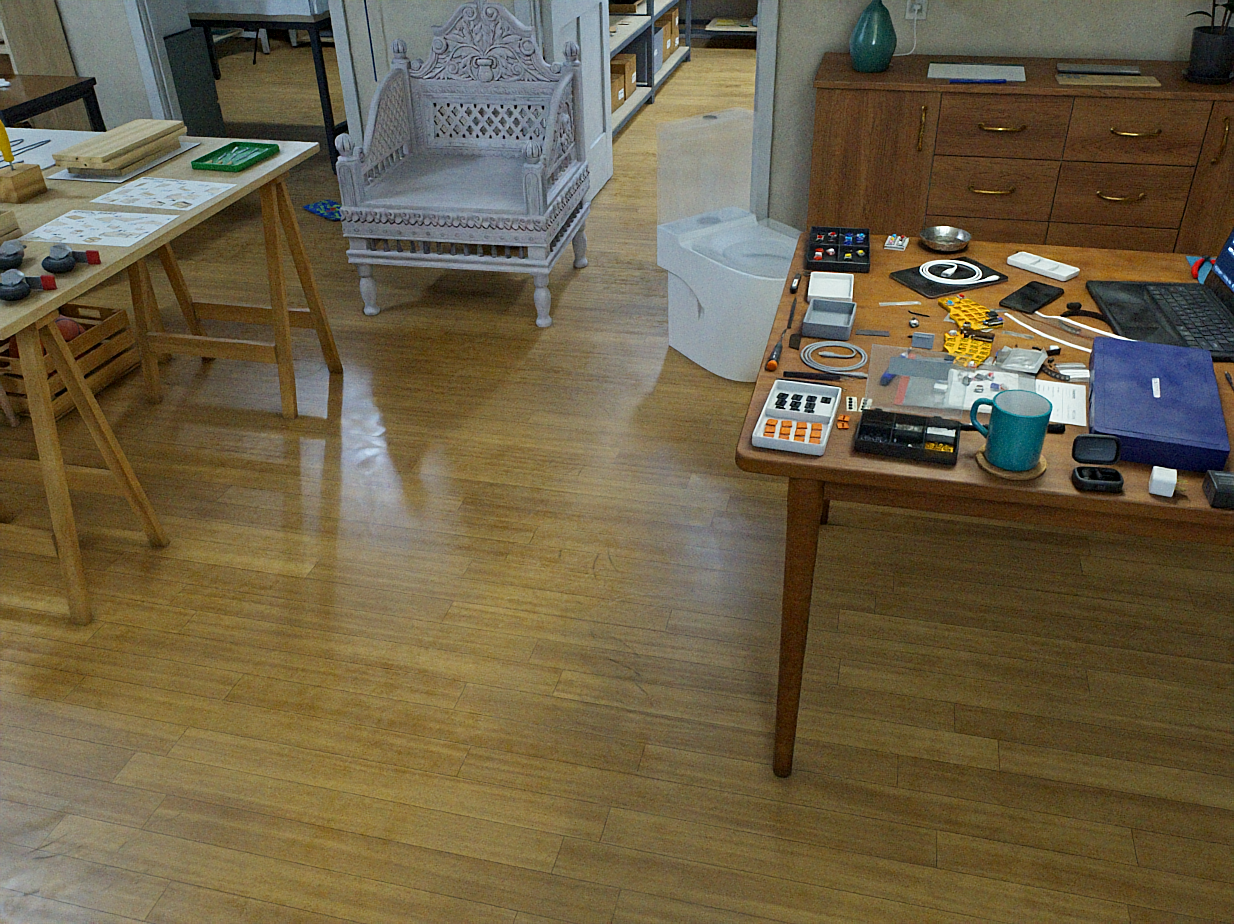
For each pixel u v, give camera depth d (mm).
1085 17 3542
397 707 2213
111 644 2403
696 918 1782
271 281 3106
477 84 3946
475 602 2495
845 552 2621
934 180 3506
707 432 3127
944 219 3565
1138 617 2390
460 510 2818
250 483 2957
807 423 1675
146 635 2426
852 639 2353
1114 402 1628
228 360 3614
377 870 1878
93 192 2757
